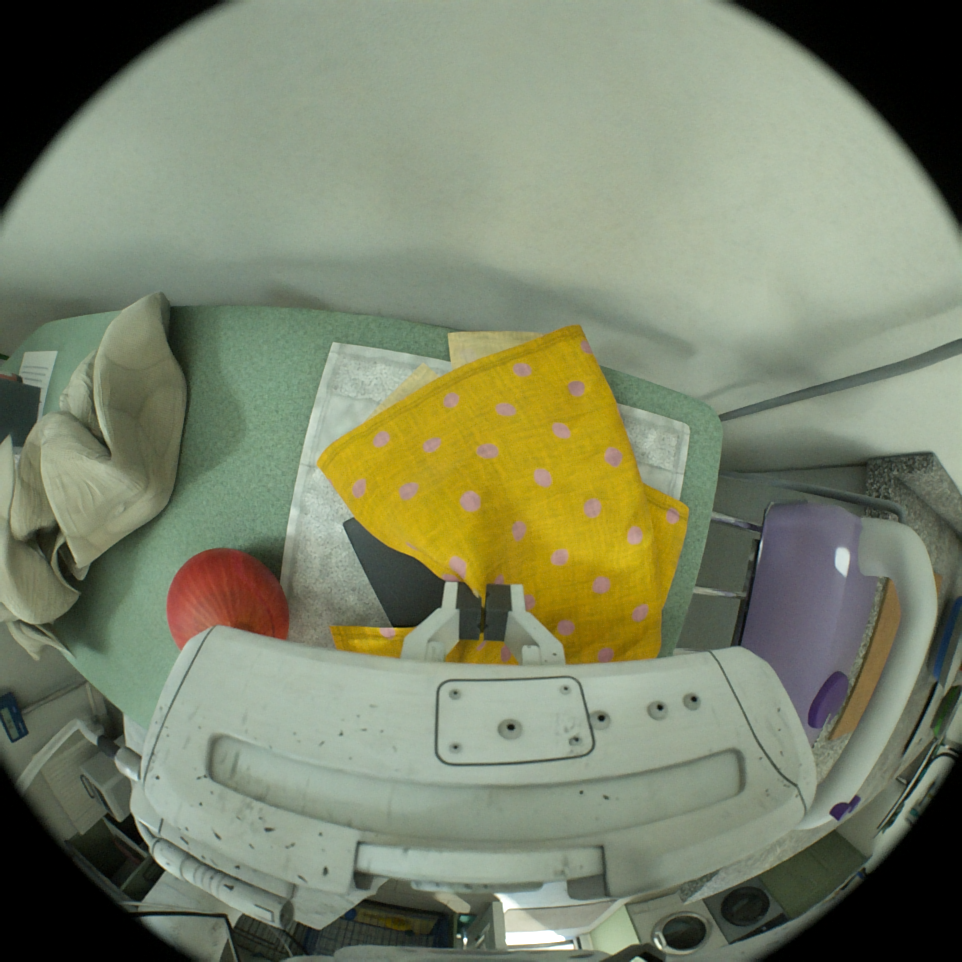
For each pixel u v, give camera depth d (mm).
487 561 146
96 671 191
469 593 139
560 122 80
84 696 892
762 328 158
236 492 197
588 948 944
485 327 282
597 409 184
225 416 197
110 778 663
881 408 153
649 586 175
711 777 63
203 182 109
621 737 77
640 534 175
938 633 201
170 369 176
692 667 95
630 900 1117
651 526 178
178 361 196
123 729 1049
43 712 538
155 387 170
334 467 182
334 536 194
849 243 66
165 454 184
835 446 260
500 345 199
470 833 57
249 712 75
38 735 432
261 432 197
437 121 88
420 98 76
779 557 184
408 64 59
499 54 53
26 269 105
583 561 177
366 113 83
